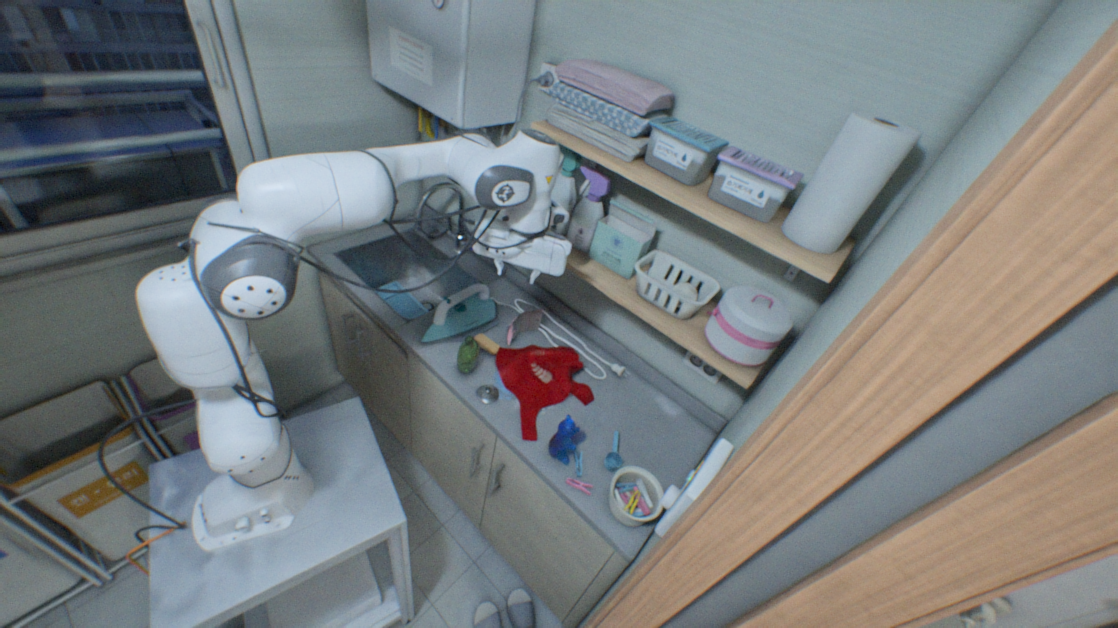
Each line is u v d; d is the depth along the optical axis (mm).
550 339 1505
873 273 505
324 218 587
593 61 1048
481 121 1254
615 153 993
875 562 335
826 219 786
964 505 277
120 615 1389
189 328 583
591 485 1120
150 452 1470
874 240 838
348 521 965
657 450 1255
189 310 573
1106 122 182
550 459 1165
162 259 1301
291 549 904
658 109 973
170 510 913
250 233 551
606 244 1169
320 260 1585
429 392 1466
